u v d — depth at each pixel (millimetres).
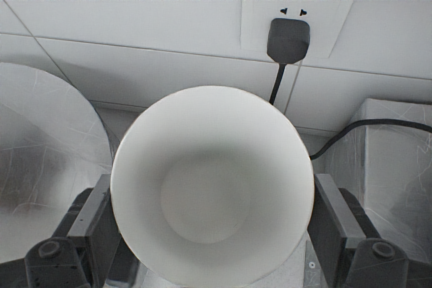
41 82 321
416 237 307
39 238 259
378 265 85
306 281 443
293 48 293
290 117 477
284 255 116
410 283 86
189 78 427
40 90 314
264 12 289
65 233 104
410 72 345
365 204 320
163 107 127
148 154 138
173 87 454
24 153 280
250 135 145
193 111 136
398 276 82
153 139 135
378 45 317
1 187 267
